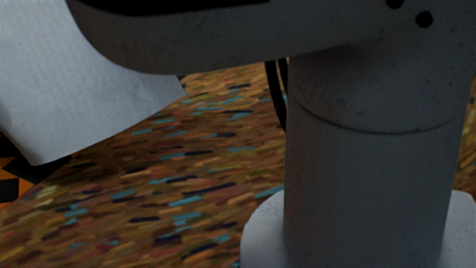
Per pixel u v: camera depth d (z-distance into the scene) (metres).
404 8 0.288
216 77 0.773
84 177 0.644
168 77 0.616
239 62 0.285
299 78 0.336
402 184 0.337
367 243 0.356
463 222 0.426
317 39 0.287
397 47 0.304
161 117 0.716
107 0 0.244
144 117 0.619
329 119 0.328
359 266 0.364
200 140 0.685
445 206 0.365
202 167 0.653
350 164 0.334
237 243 0.578
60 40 0.636
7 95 0.610
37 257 0.567
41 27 0.640
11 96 0.610
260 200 0.618
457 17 0.298
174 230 0.590
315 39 0.286
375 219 0.347
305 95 0.333
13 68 0.617
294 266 0.390
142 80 0.621
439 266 0.391
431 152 0.333
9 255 0.569
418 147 0.328
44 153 0.613
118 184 0.636
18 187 0.632
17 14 0.646
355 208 0.346
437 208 0.358
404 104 0.315
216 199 0.619
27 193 0.627
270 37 0.274
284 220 0.393
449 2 0.293
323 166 0.343
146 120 0.712
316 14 0.274
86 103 0.621
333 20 0.280
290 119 0.355
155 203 0.616
